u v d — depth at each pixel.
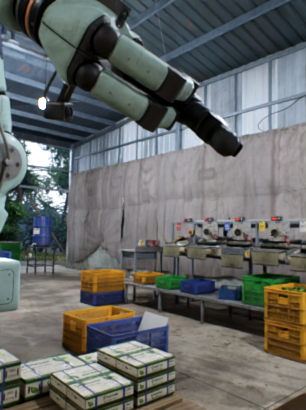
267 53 6.445
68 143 11.528
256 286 4.003
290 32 5.850
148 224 8.197
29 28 0.326
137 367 1.976
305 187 5.615
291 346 3.251
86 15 0.278
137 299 6.066
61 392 1.943
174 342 3.689
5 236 14.737
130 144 9.361
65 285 7.458
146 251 6.116
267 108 6.397
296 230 5.643
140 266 8.450
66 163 25.906
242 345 3.650
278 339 3.340
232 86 7.005
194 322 4.562
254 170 6.289
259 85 6.553
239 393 2.530
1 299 0.566
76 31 0.277
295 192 5.725
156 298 6.209
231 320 4.725
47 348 3.393
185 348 3.503
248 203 6.363
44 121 9.394
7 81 7.487
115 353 2.183
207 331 4.149
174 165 7.752
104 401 1.817
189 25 6.087
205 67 7.157
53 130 10.387
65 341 3.443
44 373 2.126
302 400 0.644
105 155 10.185
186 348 3.504
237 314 5.107
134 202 8.761
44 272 9.758
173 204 7.691
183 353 3.353
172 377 2.147
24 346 3.435
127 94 0.299
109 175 9.683
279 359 3.260
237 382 2.720
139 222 8.548
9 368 1.952
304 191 5.618
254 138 6.409
